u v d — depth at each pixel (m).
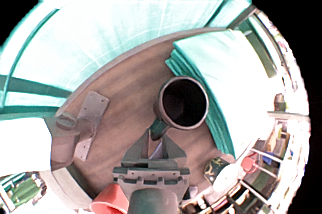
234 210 0.719
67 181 0.219
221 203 1.032
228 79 0.133
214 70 0.132
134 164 0.098
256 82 0.128
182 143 0.239
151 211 0.061
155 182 0.084
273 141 0.555
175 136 0.236
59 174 0.216
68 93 0.649
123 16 0.286
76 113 0.230
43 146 0.070
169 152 0.103
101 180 0.257
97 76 0.216
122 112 0.230
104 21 0.259
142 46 0.204
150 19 0.389
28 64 0.142
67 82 0.553
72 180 0.217
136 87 0.222
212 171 0.212
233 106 0.141
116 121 0.232
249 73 0.126
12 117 0.166
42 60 0.214
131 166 0.097
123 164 0.099
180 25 0.510
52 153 0.095
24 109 0.265
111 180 0.256
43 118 0.090
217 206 1.038
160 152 0.234
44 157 0.074
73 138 0.117
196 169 0.249
